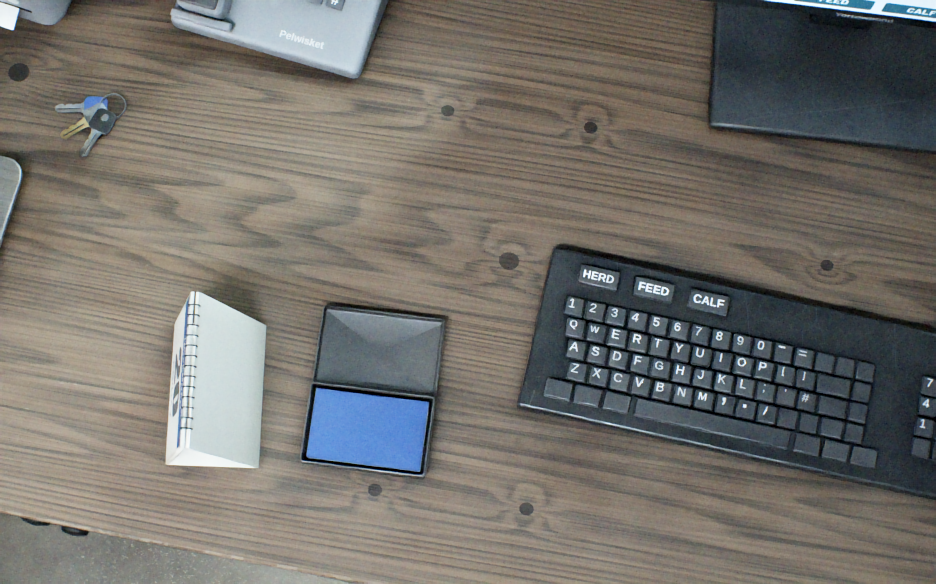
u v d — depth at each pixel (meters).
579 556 1.267
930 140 1.335
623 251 1.329
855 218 1.333
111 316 1.322
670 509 1.275
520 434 1.292
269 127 1.361
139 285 1.328
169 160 1.355
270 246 1.334
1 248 1.338
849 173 1.343
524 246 1.331
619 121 1.357
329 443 1.279
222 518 1.279
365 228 1.337
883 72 1.351
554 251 1.314
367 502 1.281
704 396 1.276
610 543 1.269
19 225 1.343
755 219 1.334
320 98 1.366
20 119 1.367
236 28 1.361
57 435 1.297
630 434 1.291
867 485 1.277
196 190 1.348
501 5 1.385
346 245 1.334
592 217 1.337
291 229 1.338
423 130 1.358
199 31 1.371
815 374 1.280
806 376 1.279
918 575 1.258
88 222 1.342
